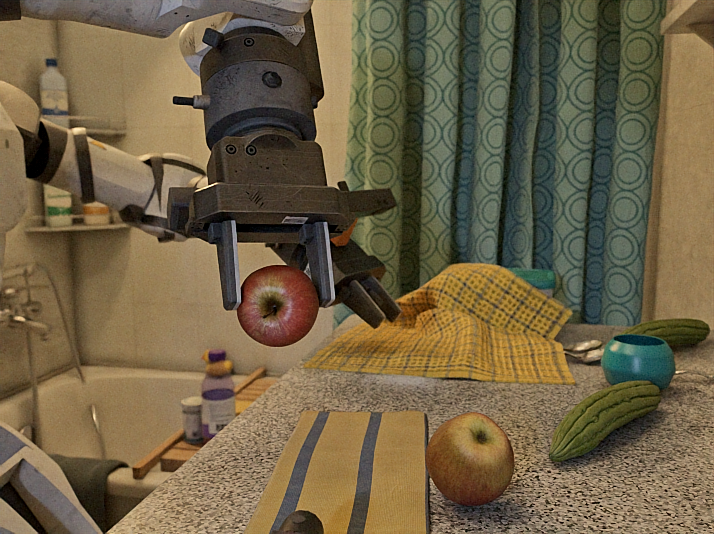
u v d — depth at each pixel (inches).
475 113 47.34
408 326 40.49
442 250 45.90
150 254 79.63
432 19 44.23
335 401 28.14
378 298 34.84
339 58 71.81
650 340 30.06
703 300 50.71
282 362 77.83
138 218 44.08
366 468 21.60
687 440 24.02
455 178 48.10
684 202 57.21
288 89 21.11
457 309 38.10
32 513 35.51
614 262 44.20
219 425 55.36
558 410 27.01
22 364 74.15
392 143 45.47
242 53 21.15
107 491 52.51
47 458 36.41
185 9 20.47
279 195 20.32
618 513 18.97
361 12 48.10
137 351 81.71
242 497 19.96
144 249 79.71
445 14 43.87
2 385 71.34
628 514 18.91
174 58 75.77
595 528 18.18
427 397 28.59
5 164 33.30
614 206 43.90
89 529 35.59
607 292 44.83
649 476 21.23
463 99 47.29
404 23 46.53
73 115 79.38
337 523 18.23
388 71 44.80
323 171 21.30
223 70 21.17
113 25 20.34
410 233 49.21
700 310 51.44
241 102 20.60
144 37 76.21
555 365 32.72
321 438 23.99
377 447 23.22
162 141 77.41
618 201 43.63
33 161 41.12
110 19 19.98
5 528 30.86
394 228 46.26
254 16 21.72
